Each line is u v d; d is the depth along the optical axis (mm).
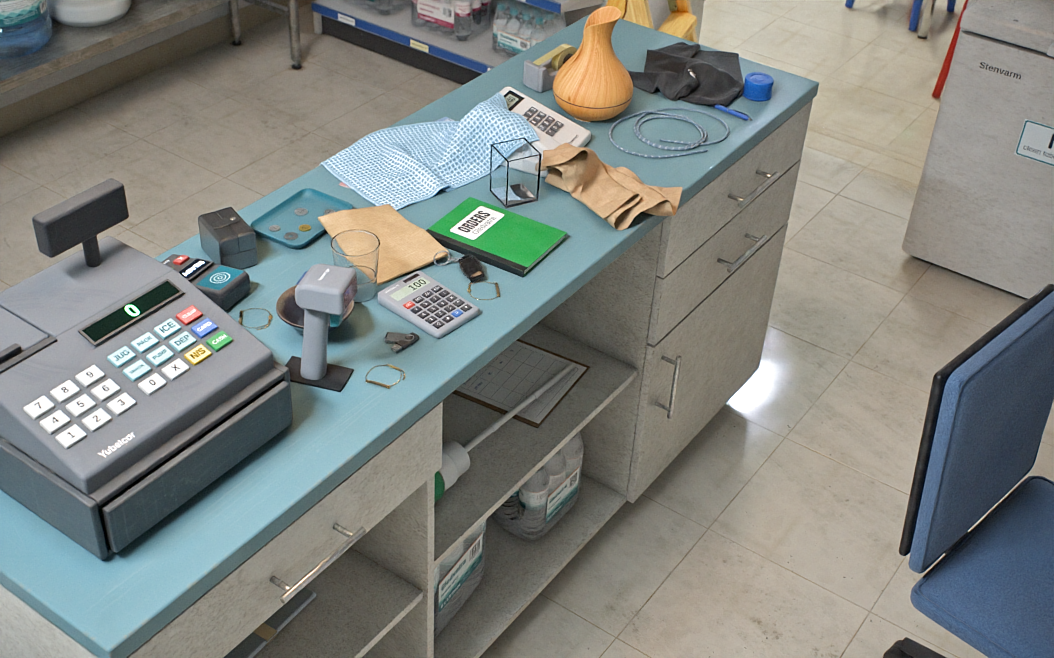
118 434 1617
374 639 2155
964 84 3513
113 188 1789
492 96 2542
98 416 1620
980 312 3714
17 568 1615
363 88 4694
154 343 1723
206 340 1757
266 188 4101
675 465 3138
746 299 3014
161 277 1810
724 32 5233
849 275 3841
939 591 2237
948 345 3579
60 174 4117
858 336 3596
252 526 1690
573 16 4747
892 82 4922
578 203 2382
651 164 2511
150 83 4654
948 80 3544
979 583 2245
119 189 1796
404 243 2234
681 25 4086
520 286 2158
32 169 4135
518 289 2151
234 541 1668
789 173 2917
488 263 2207
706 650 2685
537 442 2488
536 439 2495
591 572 2846
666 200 2318
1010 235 3644
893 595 2829
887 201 4200
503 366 2666
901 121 4663
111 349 1702
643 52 2926
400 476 1950
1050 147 3453
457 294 2107
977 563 2282
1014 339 2109
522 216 2311
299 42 4740
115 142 4298
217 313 1794
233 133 4382
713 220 2632
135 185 4082
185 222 3921
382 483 1913
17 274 3665
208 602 1655
